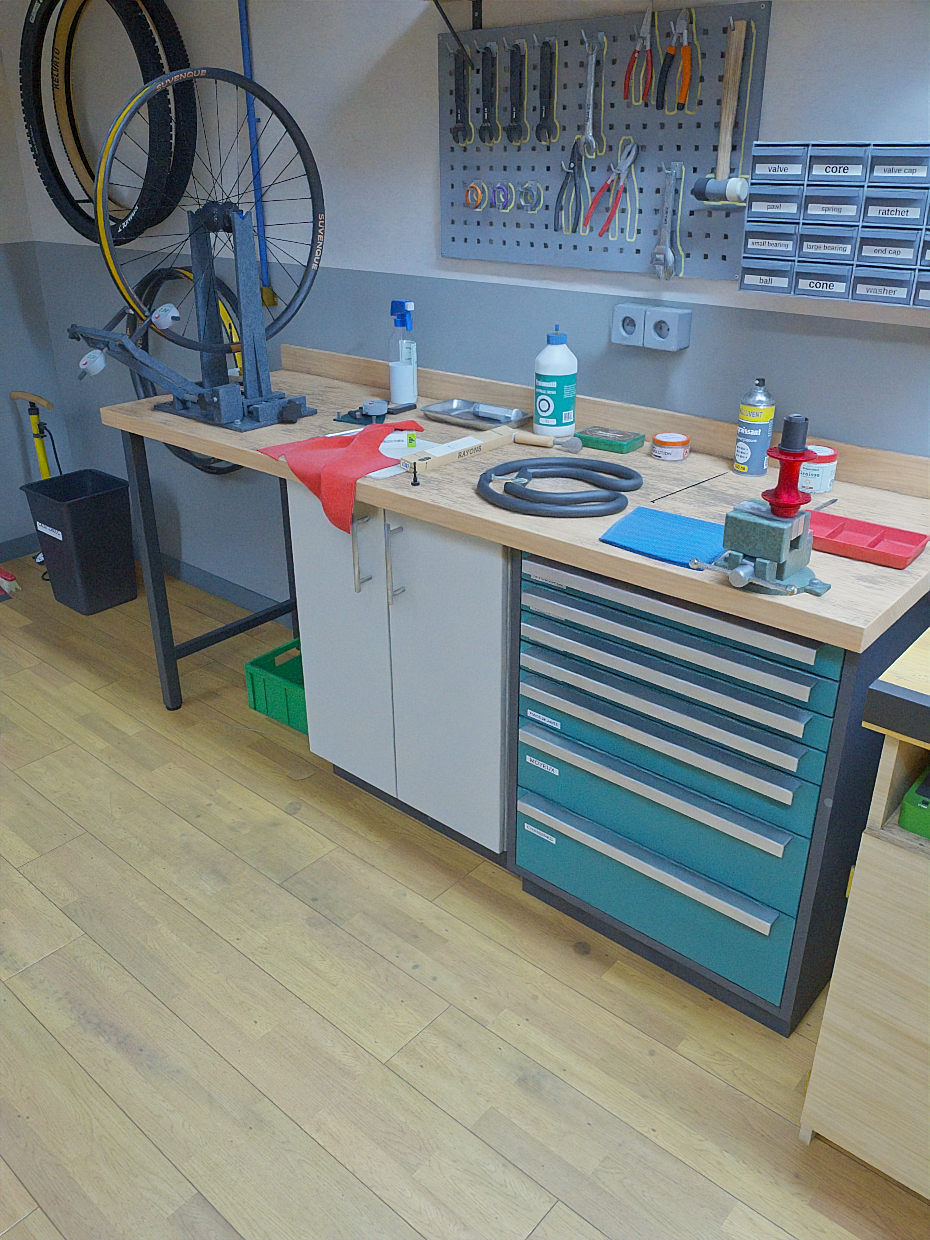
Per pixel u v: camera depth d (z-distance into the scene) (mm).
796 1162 1527
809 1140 1547
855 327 1753
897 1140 1406
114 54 2899
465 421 2208
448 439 2134
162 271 2909
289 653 3100
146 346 3224
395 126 2292
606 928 1966
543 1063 1704
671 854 1730
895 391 1743
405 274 2423
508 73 2030
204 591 3539
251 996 1847
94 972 1904
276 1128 1595
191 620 3324
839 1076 1439
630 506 1729
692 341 1973
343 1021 1792
